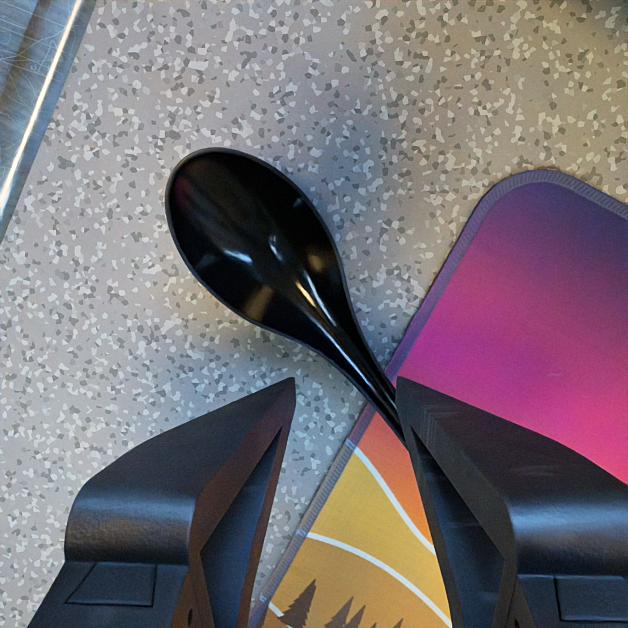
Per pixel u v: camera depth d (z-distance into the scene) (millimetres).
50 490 195
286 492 191
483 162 170
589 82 164
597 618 59
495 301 174
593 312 174
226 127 171
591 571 63
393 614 195
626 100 165
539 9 162
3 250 181
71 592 65
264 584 198
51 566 200
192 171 140
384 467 186
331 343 174
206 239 156
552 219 169
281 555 196
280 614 197
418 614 195
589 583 63
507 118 167
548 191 168
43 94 168
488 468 76
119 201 176
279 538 195
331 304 174
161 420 189
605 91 165
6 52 168
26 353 187
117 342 185
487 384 179
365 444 184
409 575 192
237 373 185
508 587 67
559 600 61
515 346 177
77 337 185
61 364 187
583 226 169
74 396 188
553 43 163
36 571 201
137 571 68
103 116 172
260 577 198
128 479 75
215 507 78
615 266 171
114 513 69
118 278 181
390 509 188
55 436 191
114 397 188
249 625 198
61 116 172
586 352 176
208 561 99
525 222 170
